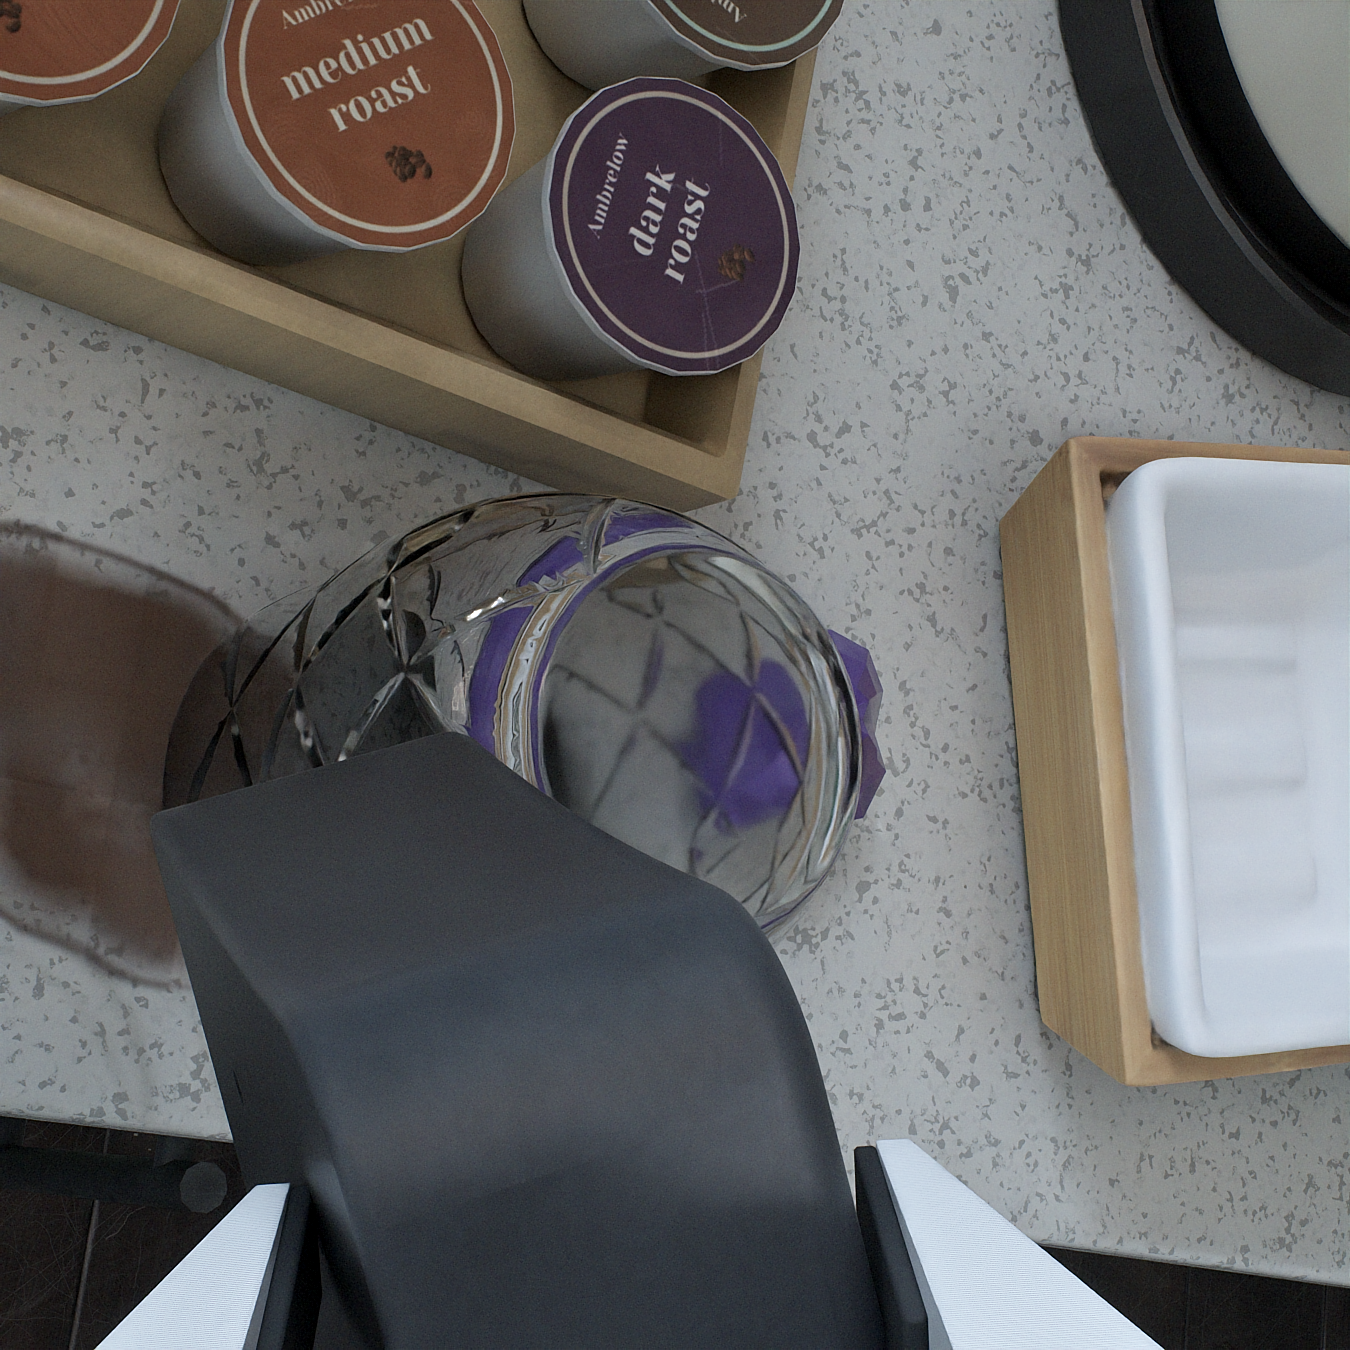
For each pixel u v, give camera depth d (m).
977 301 0.547
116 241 0.410
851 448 0.524
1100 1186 0.538
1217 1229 0.555
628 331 0.438
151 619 0.438
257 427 0.453
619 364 0.456
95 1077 0.425
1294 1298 1.821
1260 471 0.516
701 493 0.472
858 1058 0.509
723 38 0.456
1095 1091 0.541
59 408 0.434
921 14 0.547
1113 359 0.566
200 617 0.443
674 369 0.442
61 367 0.435
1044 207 0.560
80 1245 1.357
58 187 0.433
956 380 0.541
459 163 0.424
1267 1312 1.806
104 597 0.434
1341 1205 0.575
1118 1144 0.542
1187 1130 0.553
